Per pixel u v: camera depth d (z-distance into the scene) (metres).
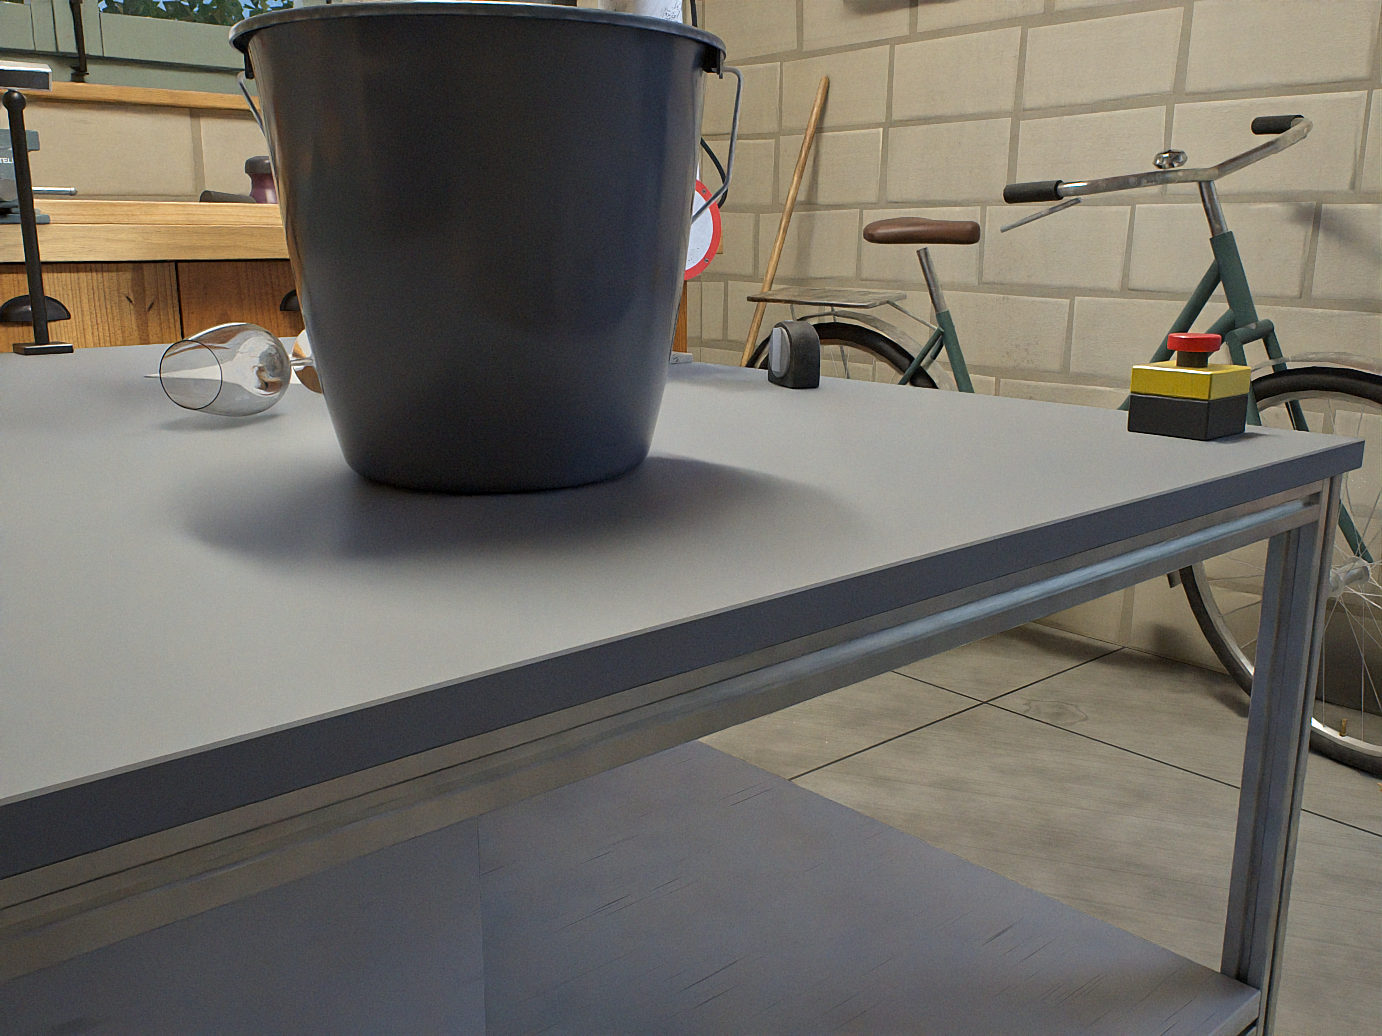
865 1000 1.061
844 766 2.080
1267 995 1.098
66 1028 0.644
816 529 0.678
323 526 0.682
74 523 0.688
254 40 0.718
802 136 3.170
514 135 0.679
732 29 3.303
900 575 0.614
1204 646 2.550
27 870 0.361
